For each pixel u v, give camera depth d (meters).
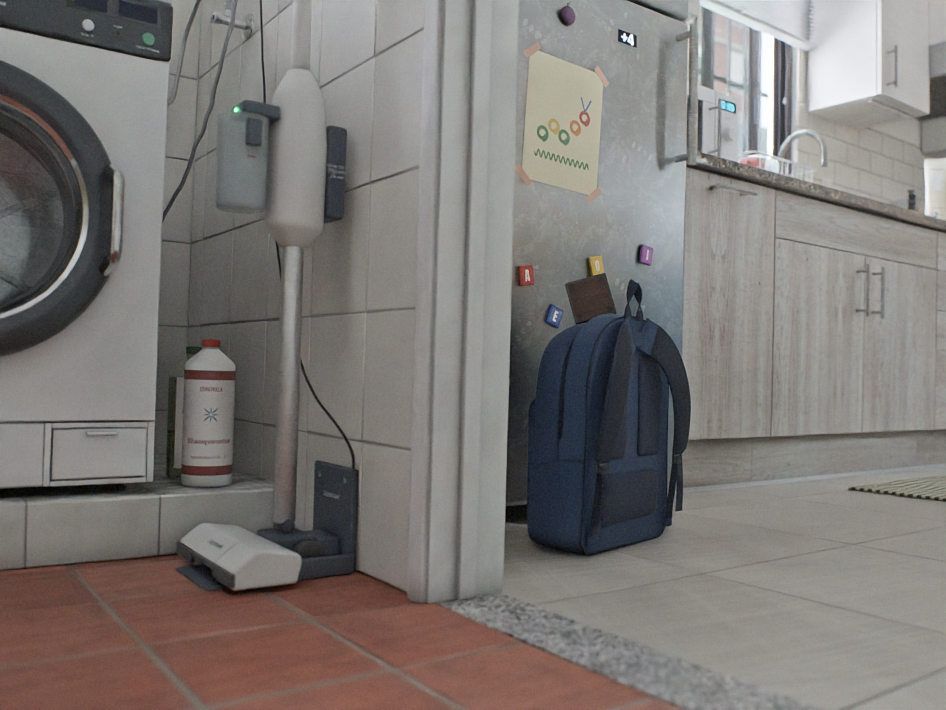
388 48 1.312
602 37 1.920
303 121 1.304
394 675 0.885
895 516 2.002
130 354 1.391
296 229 1.304
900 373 2.914
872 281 2.805
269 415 1.633
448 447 1.178
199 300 1.999
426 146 1.180
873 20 3.350
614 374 1.456
